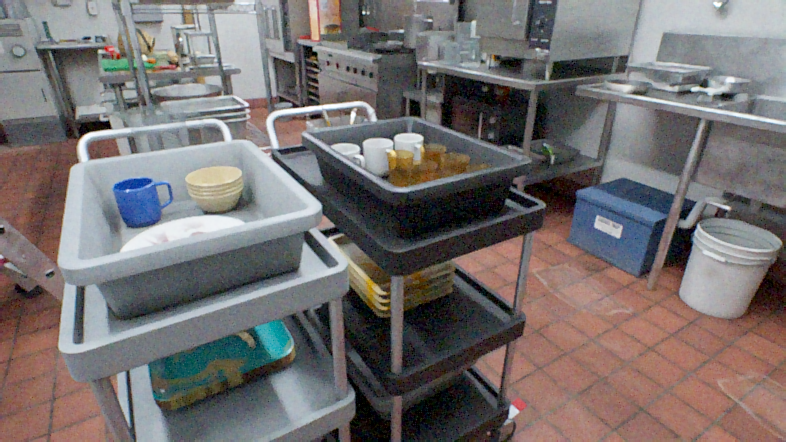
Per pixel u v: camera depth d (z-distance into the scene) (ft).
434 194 2.788
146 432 2.845
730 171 5.816
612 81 7.166
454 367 3.461
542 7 7.106
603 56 7.903
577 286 7.150
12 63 13.035
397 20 14.309
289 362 3.323
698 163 6.126
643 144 8.632
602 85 7.289
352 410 3.028
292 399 3.087
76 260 1.934
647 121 8.462
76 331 2.079
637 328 6.230
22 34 12.906
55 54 14.669
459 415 4.238
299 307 2.428
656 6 7.854
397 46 11.628
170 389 3.038
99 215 2.830
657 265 6.833
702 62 7.292
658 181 8.549
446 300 4.125
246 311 2.258
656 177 8.564
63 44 13.473
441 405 4.343
